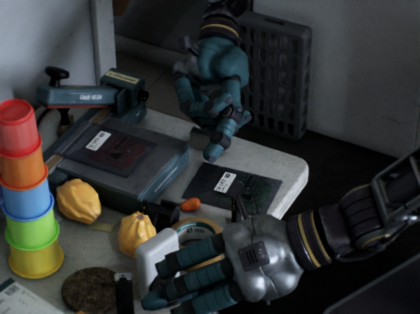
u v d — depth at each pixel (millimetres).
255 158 2198
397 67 3185
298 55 3255
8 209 1848
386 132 3342
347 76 3295
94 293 1879
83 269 1925
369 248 1537
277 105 3405
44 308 1869
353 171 3338
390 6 3079
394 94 3246
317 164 3366
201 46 2144
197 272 1562
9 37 2219
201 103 2095
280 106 3496
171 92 3678
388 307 2494
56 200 2097
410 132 3295
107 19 2525
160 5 3677
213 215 2061
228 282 1644
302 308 2882
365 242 1520
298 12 3251
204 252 1558
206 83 2170
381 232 1507
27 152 1765
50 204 1874
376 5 3100
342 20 3189
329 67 3310
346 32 3206
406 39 3115
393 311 2484
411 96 3219
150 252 1804
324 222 1538
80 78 2531
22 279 1926
